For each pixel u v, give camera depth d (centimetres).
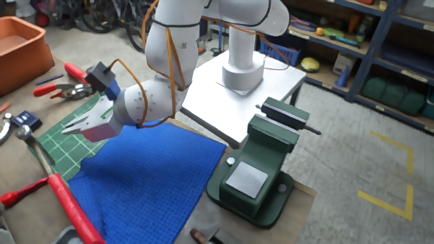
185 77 45.0
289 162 158.0
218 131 64.3
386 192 137.6
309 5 210.4
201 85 77.2
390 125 183.0
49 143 55.3
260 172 41.6
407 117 176.4
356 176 148.0
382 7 143.7
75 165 50.9
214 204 45.7
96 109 45.1
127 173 49.6
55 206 43.5
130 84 220.6
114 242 38.8
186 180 48.9
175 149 54.8
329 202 135.4
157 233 40.7
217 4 40.4
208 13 43.4
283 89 76.2
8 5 308.1
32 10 385.4
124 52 266.6
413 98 167.8
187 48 38.0
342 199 136.3
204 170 50.9
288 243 39.7
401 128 180.3
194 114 68.0
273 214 42.5
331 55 230.0
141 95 38.5
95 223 39.7
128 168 50.7
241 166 42.6
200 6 36.4
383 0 164.2
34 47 72.0
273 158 42.4
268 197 45.1
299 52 210.8
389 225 121.3
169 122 62.0
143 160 52.3
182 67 40.4
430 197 132.7
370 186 141.7
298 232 41.1
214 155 53.7
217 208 45.1
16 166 50.0
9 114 58.6
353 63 203.4
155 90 38.1
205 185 48.4
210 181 47.8
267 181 40.6
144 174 49.7
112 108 42.1
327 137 174.0
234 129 63.4
